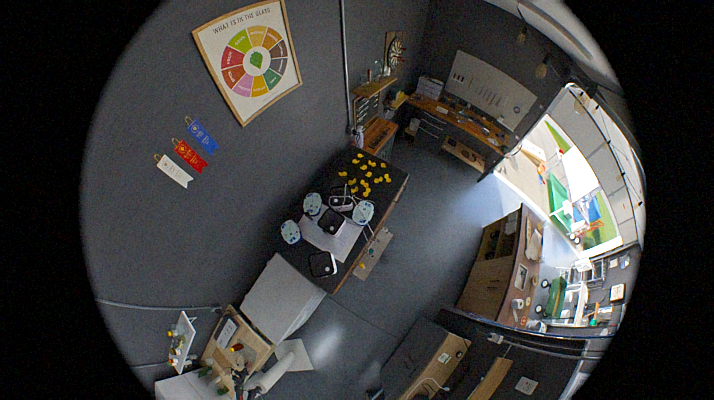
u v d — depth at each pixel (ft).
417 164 9.020
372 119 5.979
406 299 6.131
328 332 5.514
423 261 6.809
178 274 1.632
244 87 1.611
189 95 0.957
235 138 2.004
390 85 5.640
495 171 9.038
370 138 5.866
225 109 1.571
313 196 4.096
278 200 3.863
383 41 3.420
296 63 2.041
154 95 0.494
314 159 4.363
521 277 3.530
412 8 2.966
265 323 3.375
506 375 1.171
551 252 6.354
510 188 8.489
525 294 3.226
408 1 2.559
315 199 4.061
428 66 6.316
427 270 6.632
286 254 3.693
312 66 2.400
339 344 5.286
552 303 3.866
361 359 4.979
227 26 0.723
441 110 6.900
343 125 4.649
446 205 7.950
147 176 0.823
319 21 1.696
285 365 3.870
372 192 4.404
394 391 2.781
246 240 3.356
